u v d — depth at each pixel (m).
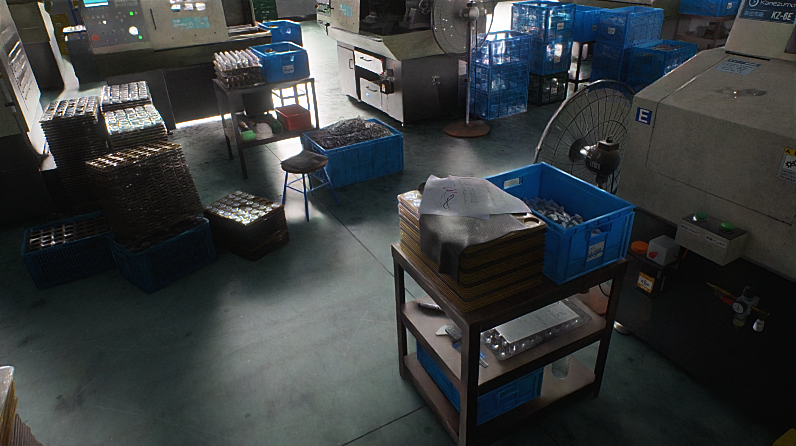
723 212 1.625
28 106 3.346
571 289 1.587
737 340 1.786
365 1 5.148
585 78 5.544
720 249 1.564
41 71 6.589
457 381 1.621
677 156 1.714
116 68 4.370
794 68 1.632
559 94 5.277
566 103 2.014
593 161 2.132
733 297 1.723
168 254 2.692
